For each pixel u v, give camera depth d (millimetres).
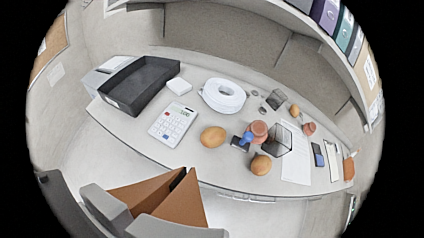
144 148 266
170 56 580
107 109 313
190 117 335
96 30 428
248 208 840
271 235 564
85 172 649
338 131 440
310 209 638
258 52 426
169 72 421
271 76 492
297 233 458
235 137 316
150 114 337
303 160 309
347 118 326
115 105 303
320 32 83
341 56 76
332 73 265
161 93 405
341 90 273
